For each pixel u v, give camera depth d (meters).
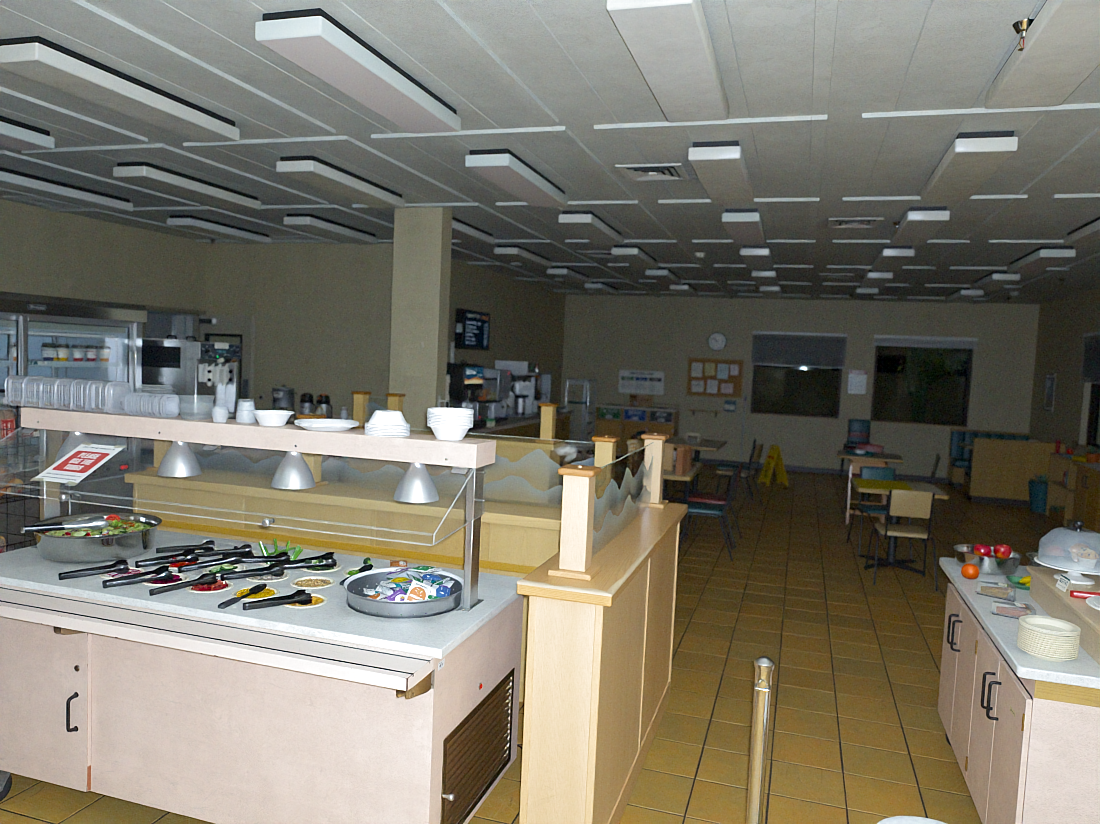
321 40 2.930
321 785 2.610
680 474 7.541
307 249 9.461
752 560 7.511
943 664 3.902
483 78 3.551
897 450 13.691
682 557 7.503
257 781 2.685
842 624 5.727
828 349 13.917
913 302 13.497
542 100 3.816
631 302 14.926
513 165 4.782
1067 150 4.247
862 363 13.785
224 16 3.007
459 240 7.939
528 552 4.150
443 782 2.575
